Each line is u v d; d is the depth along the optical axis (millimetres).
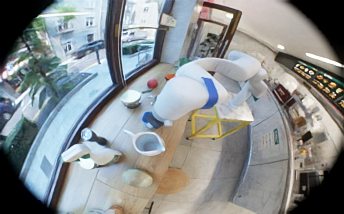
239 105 694
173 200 514
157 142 379
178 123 482
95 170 221
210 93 169
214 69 258
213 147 1187
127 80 604
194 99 148
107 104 490
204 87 183
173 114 193
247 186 452
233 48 2515
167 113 195
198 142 1226
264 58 2099
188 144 1191
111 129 397
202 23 1233
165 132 438
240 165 949
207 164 993
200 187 707
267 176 336
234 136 1344
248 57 210
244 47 2209
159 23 269
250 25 791
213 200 469
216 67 243
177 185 400
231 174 840
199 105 173
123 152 335
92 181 162
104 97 457
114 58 365
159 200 497
